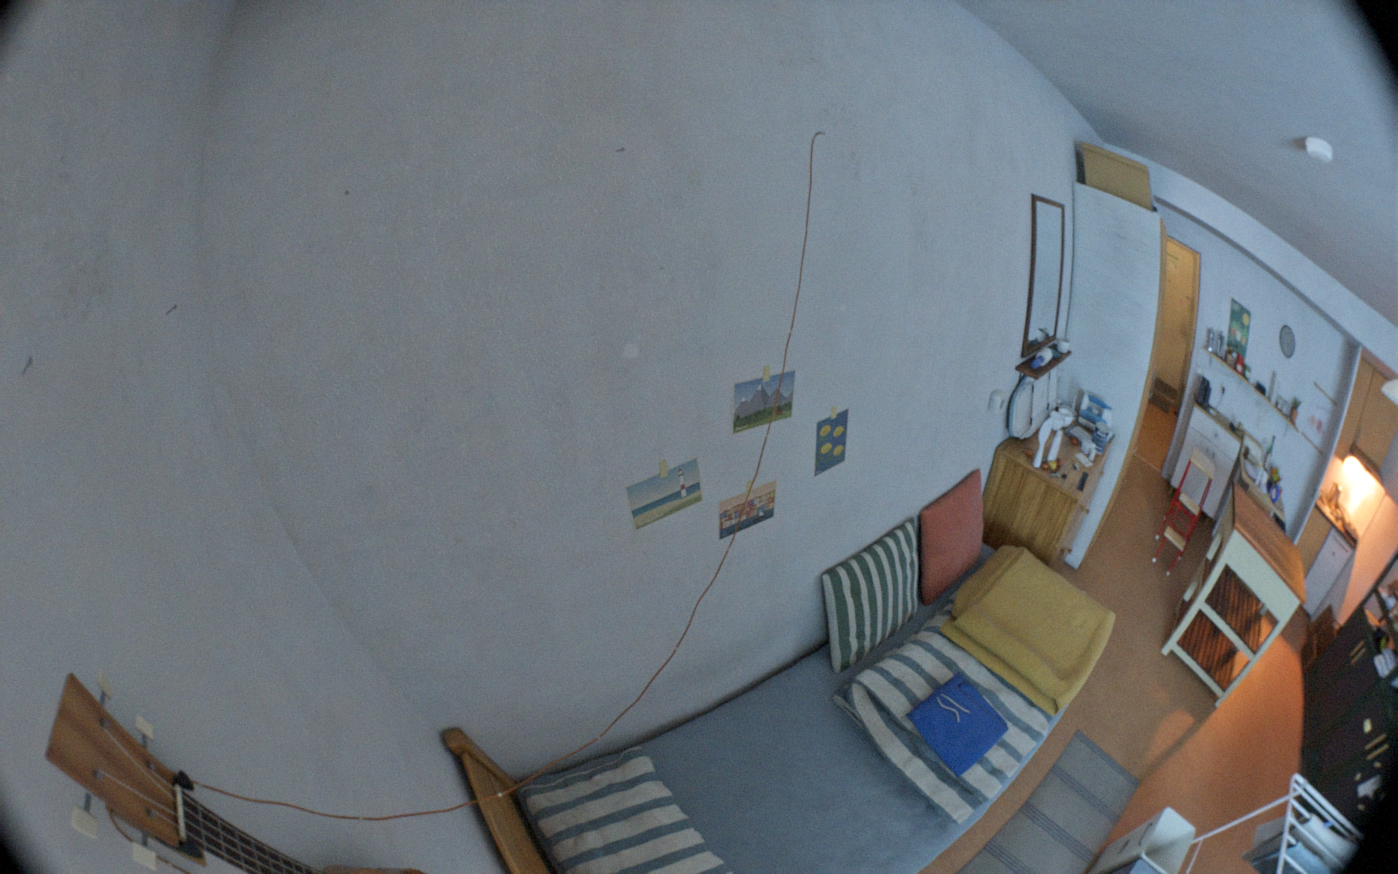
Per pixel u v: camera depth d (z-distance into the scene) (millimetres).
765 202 762
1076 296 1651
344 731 445
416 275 555
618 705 1134
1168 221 1618
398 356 584
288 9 200
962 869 766
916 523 1511
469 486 714
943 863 841
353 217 472
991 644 1125
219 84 194
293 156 374
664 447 866
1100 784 733
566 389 734
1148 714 863
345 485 603
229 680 226
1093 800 680
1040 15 514
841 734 1148
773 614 1278
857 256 908
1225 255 1047
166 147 133
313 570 610
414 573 717
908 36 726
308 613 535
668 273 736
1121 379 1509
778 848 834
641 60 560
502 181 559
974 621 1197
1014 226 1198
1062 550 1538
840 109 745
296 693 370
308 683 421
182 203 233
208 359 377
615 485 848
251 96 264
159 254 201
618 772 1039
